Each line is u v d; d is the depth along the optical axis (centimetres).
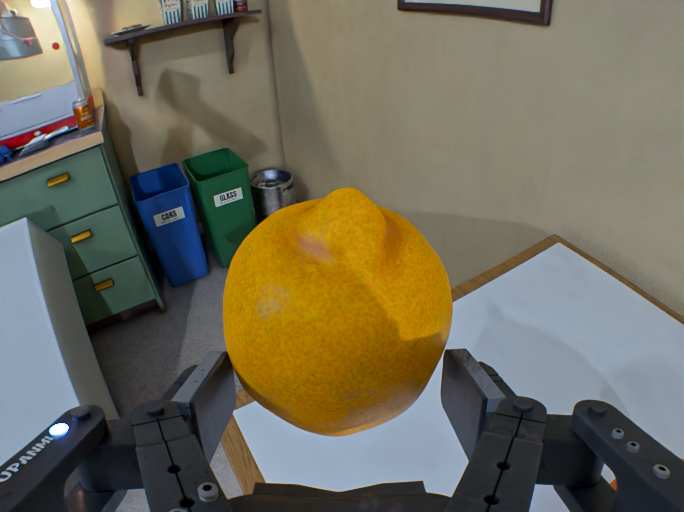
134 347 155.7
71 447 6.4
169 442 6.3
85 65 142.8
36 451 6.0
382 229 9.8
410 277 9.7
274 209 197.0
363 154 149.0
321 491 6.2
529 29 69.2
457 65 91.6
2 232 89.9
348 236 9.4
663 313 58.2
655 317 57.6
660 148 55.4
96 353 152.5
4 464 5.6
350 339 9.0
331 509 5.6
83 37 135.6
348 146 156.8
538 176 83.8
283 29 167.7
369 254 9.4
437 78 99.8
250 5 168.5
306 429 11.5
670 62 48.8
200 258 186.9
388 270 9.6
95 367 118.2
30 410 84.7
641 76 53.5
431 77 101.6
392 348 9.3
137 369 146.0
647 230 63.2
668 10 46.7
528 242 93.7
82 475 7.3
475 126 95.2
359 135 146.4
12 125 106.8
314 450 44.7
